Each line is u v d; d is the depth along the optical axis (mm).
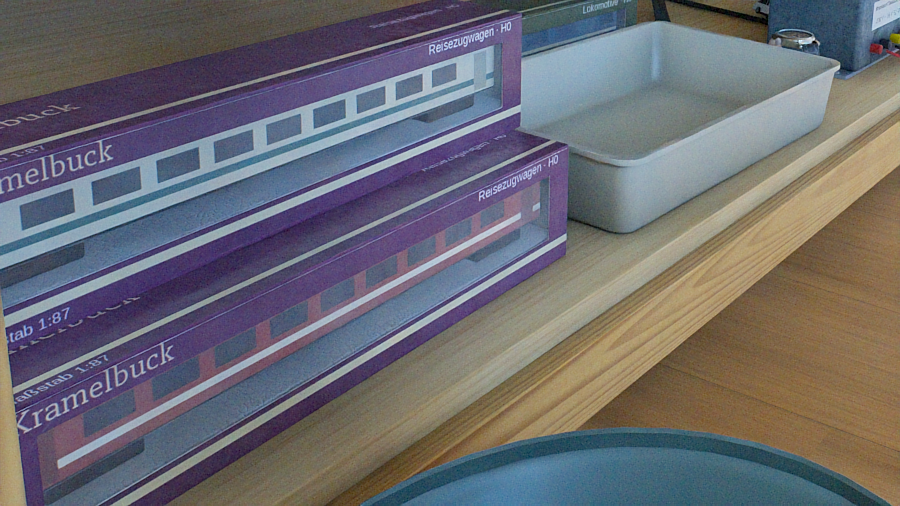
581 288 639
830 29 1108
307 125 537
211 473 458
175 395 448
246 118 489
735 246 762
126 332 426
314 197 534
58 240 429
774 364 898
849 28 1098
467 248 607
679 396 843
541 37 948
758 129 834
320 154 568
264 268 483
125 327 429
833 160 925
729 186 806
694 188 769
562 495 375
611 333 633
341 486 478
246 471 463
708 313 743
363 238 519
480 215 612
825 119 972
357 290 534
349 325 548
